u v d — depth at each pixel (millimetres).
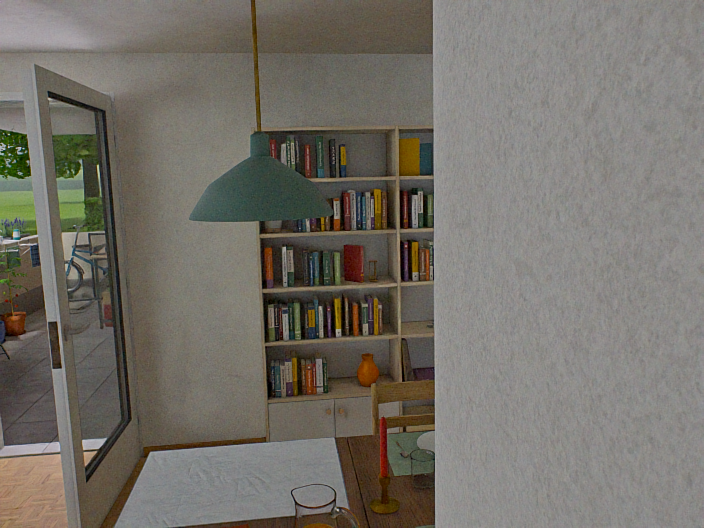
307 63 3381
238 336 3556
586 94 331
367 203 3252
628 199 296
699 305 248
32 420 4182
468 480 588
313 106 3420
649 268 281
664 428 275
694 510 256
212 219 1358
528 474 436
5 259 7021
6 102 3244
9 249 6803
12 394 4715
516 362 450
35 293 7820
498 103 465
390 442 2054
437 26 630
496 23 462
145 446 3578
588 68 328
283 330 3285
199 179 3394
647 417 287
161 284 3451
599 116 319
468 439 582
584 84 333
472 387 562
